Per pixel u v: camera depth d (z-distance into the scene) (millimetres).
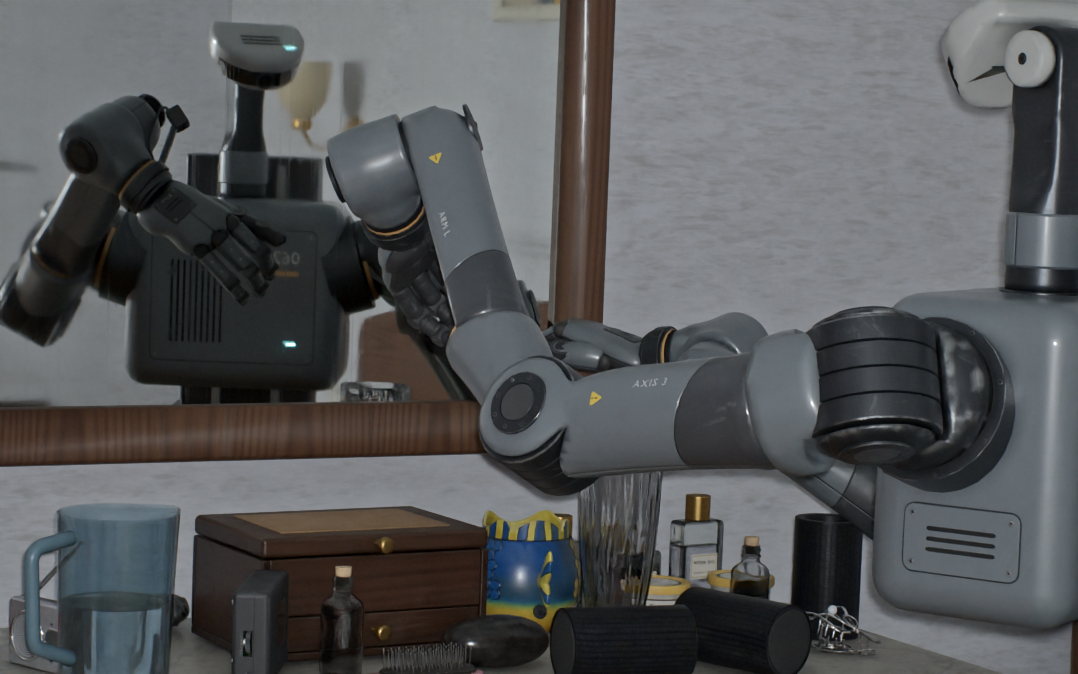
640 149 3013
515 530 2762
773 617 2573
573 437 2142
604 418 2123
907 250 3195
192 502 2801
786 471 2053
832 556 2785
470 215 2327
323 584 2573
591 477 2181
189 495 2798
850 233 3155
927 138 3195
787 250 3116
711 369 2082
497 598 2754
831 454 2029
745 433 2048
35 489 2720
